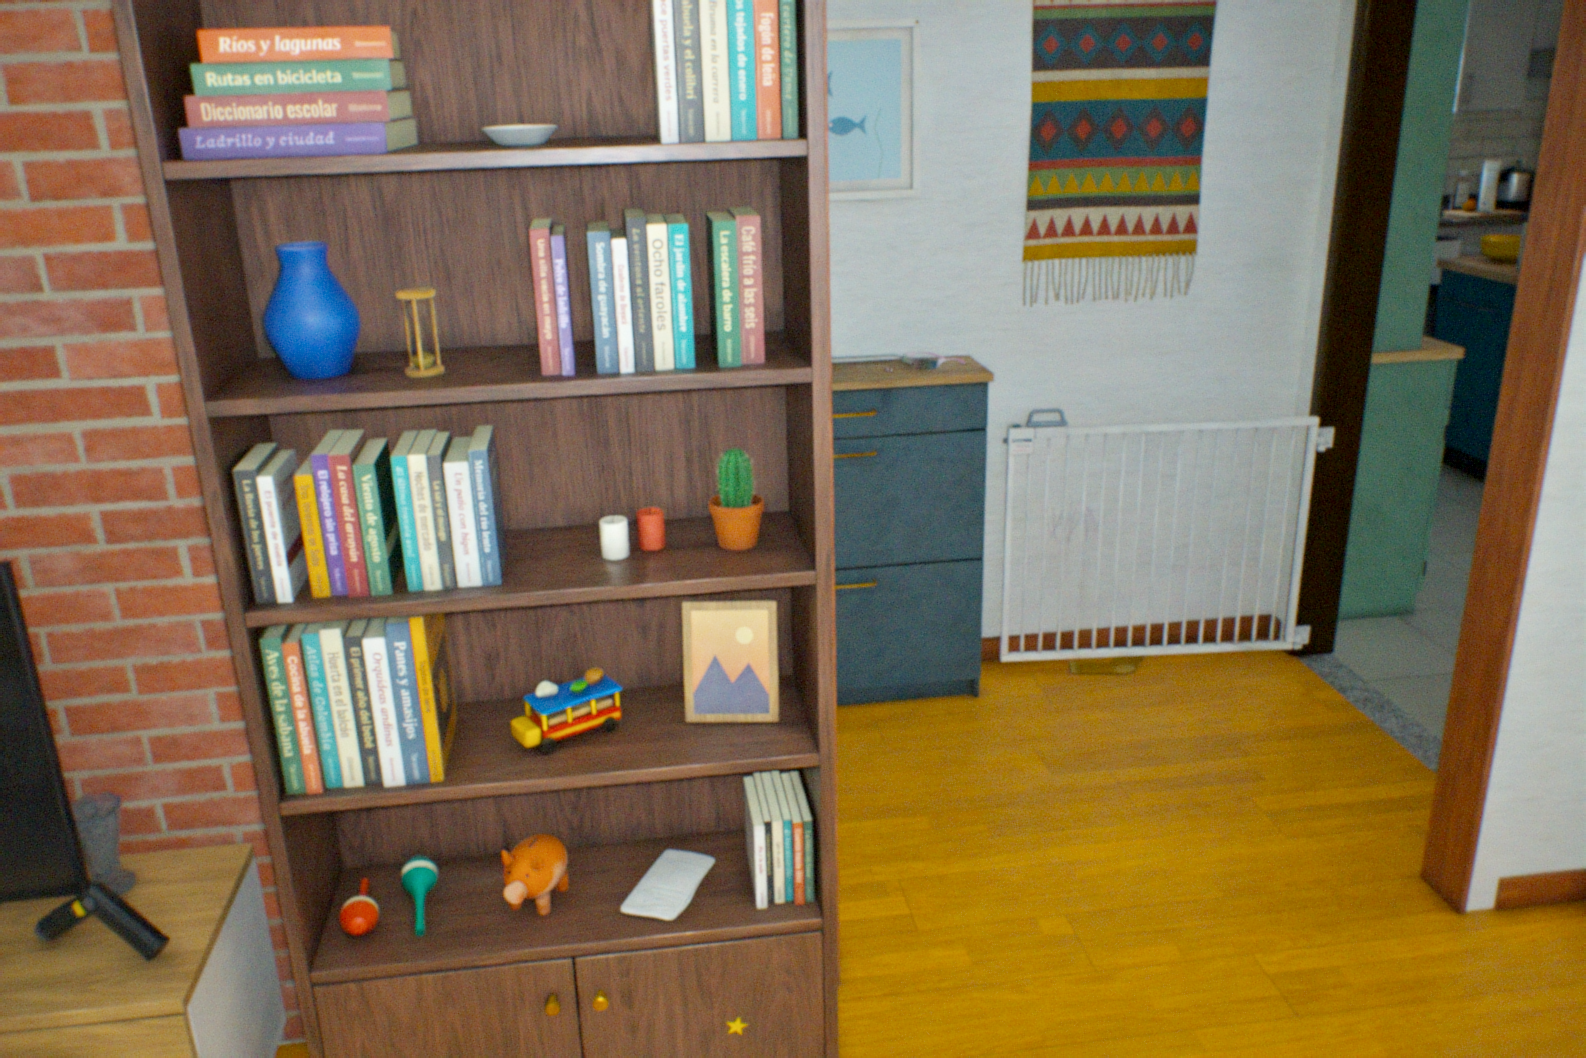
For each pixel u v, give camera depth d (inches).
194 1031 76.68
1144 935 108.67
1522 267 96.74
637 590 77.11
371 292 80.72
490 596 76.01
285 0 74.67
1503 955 105.00
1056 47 135.96
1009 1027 98.75
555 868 87.80
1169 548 158.01
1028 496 148.30
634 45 77.97
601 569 79.53
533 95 78.15
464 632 89.05
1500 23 269.45
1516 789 106.91
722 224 72.03
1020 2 134.45
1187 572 152.54
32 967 78.06
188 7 72.16
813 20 67.62
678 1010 87.46
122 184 77.65
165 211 66.53
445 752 82.05
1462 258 224.64
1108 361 148.90
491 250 80.84
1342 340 145.10
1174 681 152.83
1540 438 96.12
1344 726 141.47
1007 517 148.84
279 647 76.34
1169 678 153.60
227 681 88.97
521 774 81.09
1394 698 147.33
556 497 86.72
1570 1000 99.83
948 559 143.34
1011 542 149.95
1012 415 149.54
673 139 70.36
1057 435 145.68
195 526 85.08
